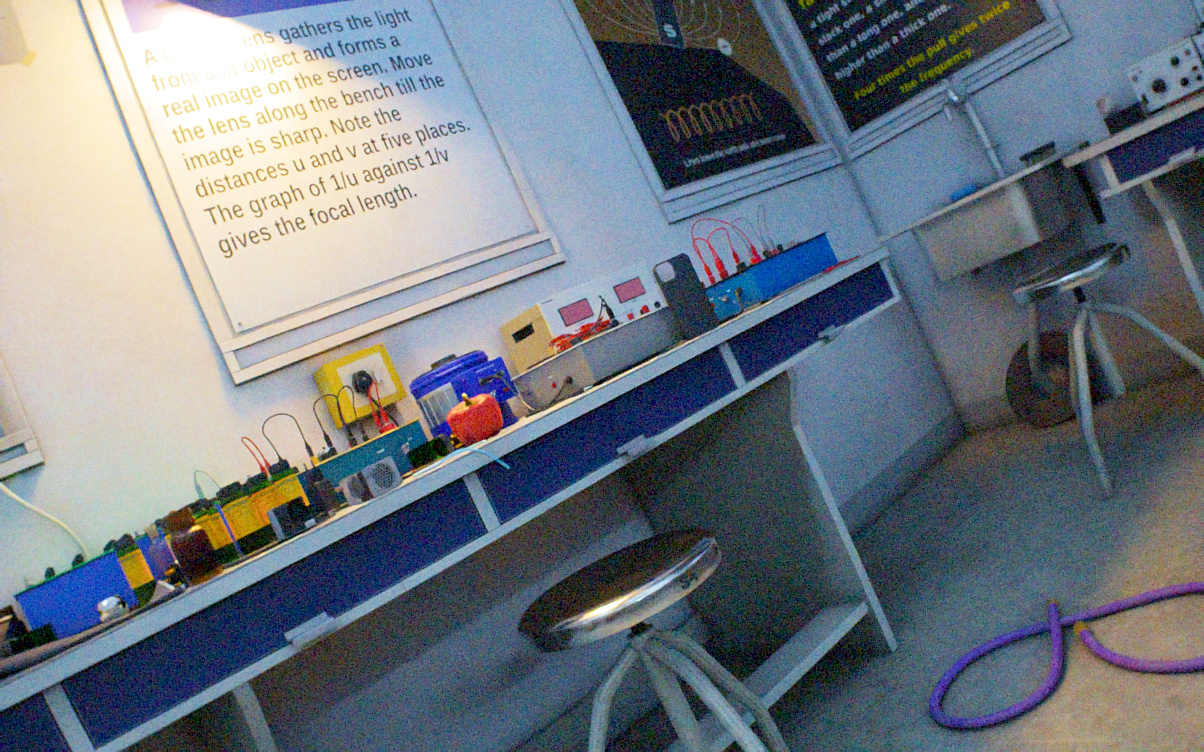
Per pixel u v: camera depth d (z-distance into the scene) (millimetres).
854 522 2548
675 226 2434
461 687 1756
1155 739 1046
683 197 2475
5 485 1373
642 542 1338
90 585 1186
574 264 2200
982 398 2916
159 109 1686
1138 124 1815
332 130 1904
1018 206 2260
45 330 1471
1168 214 1888
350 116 1938
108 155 1609
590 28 2444
